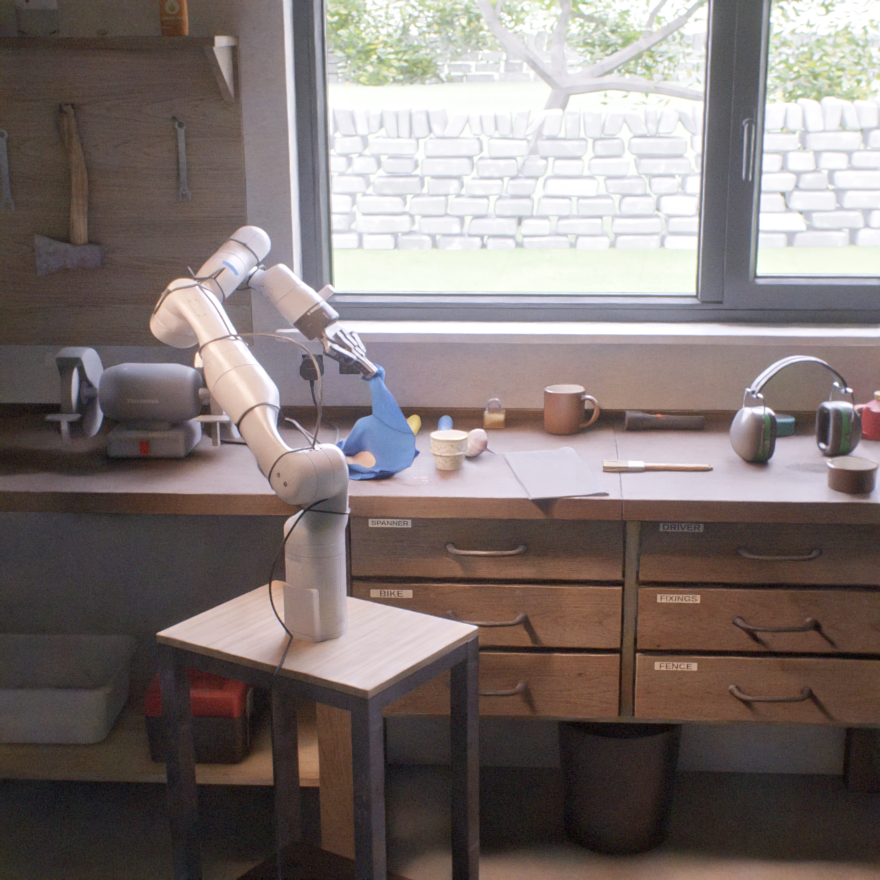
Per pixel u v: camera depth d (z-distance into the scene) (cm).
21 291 327.5
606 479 284.8
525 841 324.6
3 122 316.6
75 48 311.1
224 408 248.7
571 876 311.3
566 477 285.4
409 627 251.4
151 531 344.6
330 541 241.8
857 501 271.1
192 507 279.0
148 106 313.8
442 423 314.9
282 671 236.4
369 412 329.7
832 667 285.2
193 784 258.3
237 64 310.1
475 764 258.3
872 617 281.6
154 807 339.5
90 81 312.9
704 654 287.6
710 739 351.8
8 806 340.3
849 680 285.8
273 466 239.0
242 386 246.7
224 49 302.6
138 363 332.7
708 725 350.8
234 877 311.6
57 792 346.3
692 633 284.8
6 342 331.2
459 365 328.3
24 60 312.5
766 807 338.0
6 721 315.4
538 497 273.4
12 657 339.6
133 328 328.4
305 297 286.9
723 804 339.4
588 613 284.9
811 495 274.6
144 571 347.7
